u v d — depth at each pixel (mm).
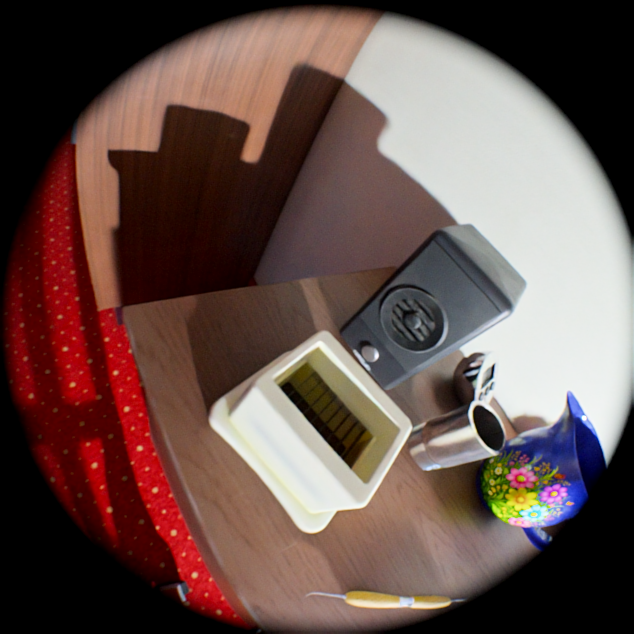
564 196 287
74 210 848
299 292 330
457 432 229
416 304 237
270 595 158
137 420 628
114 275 582
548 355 338
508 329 372
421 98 382
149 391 198
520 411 378
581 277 293
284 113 476
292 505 190
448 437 236
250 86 404
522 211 327
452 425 236
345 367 202
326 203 579
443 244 208
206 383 222
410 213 445
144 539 501
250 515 183
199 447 193
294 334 291
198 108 395
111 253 532
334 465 157
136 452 590
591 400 305
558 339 326
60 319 657
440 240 208
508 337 374
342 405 221
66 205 842
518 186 323
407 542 219
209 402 215
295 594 164
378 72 419
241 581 156
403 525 227
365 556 199
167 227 558
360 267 548
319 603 166
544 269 323
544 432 245
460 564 225
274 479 195
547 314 331
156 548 502
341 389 215
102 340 686
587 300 293
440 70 348
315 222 616
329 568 183
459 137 359
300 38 368
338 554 192
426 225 430
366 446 209
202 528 166
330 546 193
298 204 646
